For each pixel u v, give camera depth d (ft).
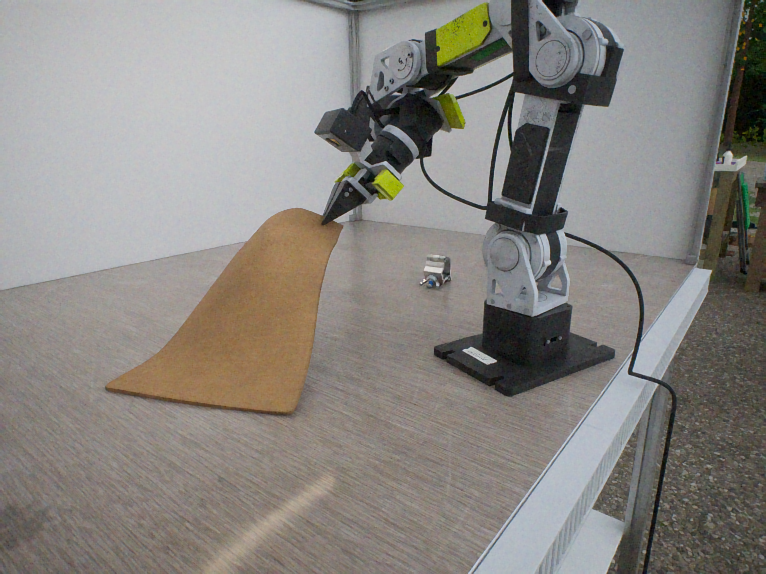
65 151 3.037
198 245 3.853
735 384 8.068
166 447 1.437
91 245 3.244
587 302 2.644
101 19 3.068
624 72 3.478
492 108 4.107
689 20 3.193
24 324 2.378
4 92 2.756
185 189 3.690
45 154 2.958
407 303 2.644
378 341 2.162
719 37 3.122
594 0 3.489
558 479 1.311
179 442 1.460
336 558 1.059
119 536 1.120
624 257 3.591
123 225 3.382
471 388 1.760
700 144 3.307
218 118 3.803
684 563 4.726
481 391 1.739
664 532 5.093
